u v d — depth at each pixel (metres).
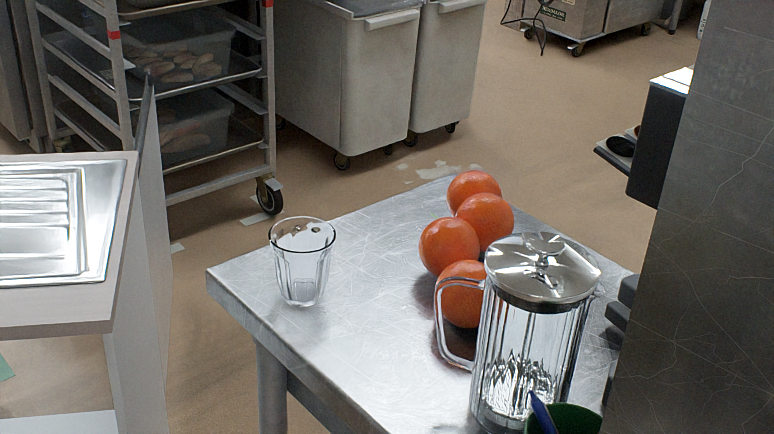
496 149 3.396
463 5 3.035
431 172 3.199
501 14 4.942
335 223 1.158
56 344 2.251
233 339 2.304
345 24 2.796
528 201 3.043
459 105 3.333
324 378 0.892
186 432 2.004
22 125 2.899
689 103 0.412
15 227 1.373
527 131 3.559
